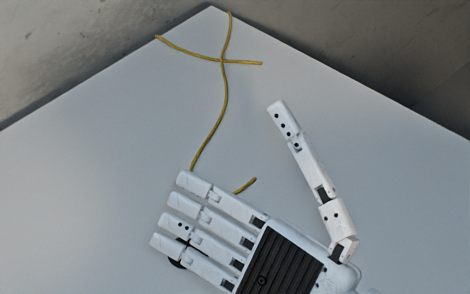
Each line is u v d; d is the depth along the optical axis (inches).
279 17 73.68
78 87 55.52
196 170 48.85
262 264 27.04
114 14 60.66
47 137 52.19
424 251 43.02
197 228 28.68
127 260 44.45
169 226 28.81
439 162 47.48
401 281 41.80
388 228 44.35
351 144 49.21
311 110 51.70
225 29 58.69
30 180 49.55
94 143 51.38
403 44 90.11
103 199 47.86
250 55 56.27
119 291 43.02
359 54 85.06
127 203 47.46
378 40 86.35
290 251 26.55
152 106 53.40
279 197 46.70
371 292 25.47
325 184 26.23
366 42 84.97
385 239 43.83
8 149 51.73
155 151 50.35
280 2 72.87
